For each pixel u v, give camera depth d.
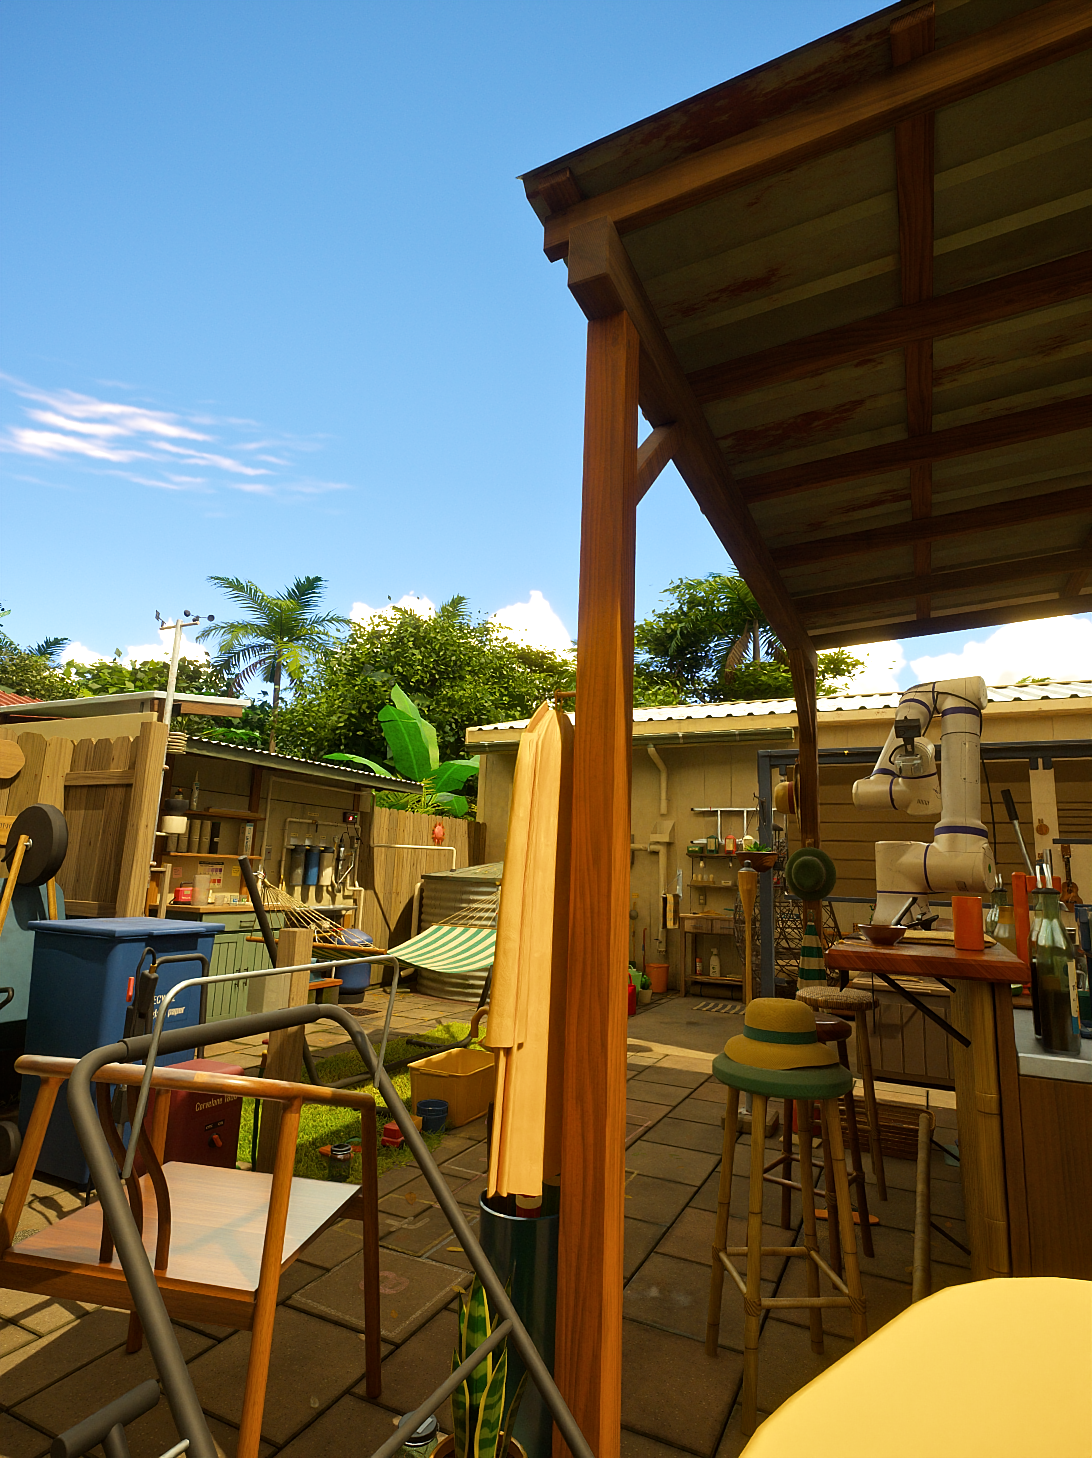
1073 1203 1.388
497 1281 1.051
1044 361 2.215
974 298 1.871
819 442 2.631
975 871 2.415
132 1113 1.382
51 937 3.007
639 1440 1.647
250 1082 1.405
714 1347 1.949
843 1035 2.499
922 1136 3.033
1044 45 1.267
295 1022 1.132
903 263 1.811
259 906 3.541
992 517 2.952
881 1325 2.109
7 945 3.411
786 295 1.967
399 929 8.042
